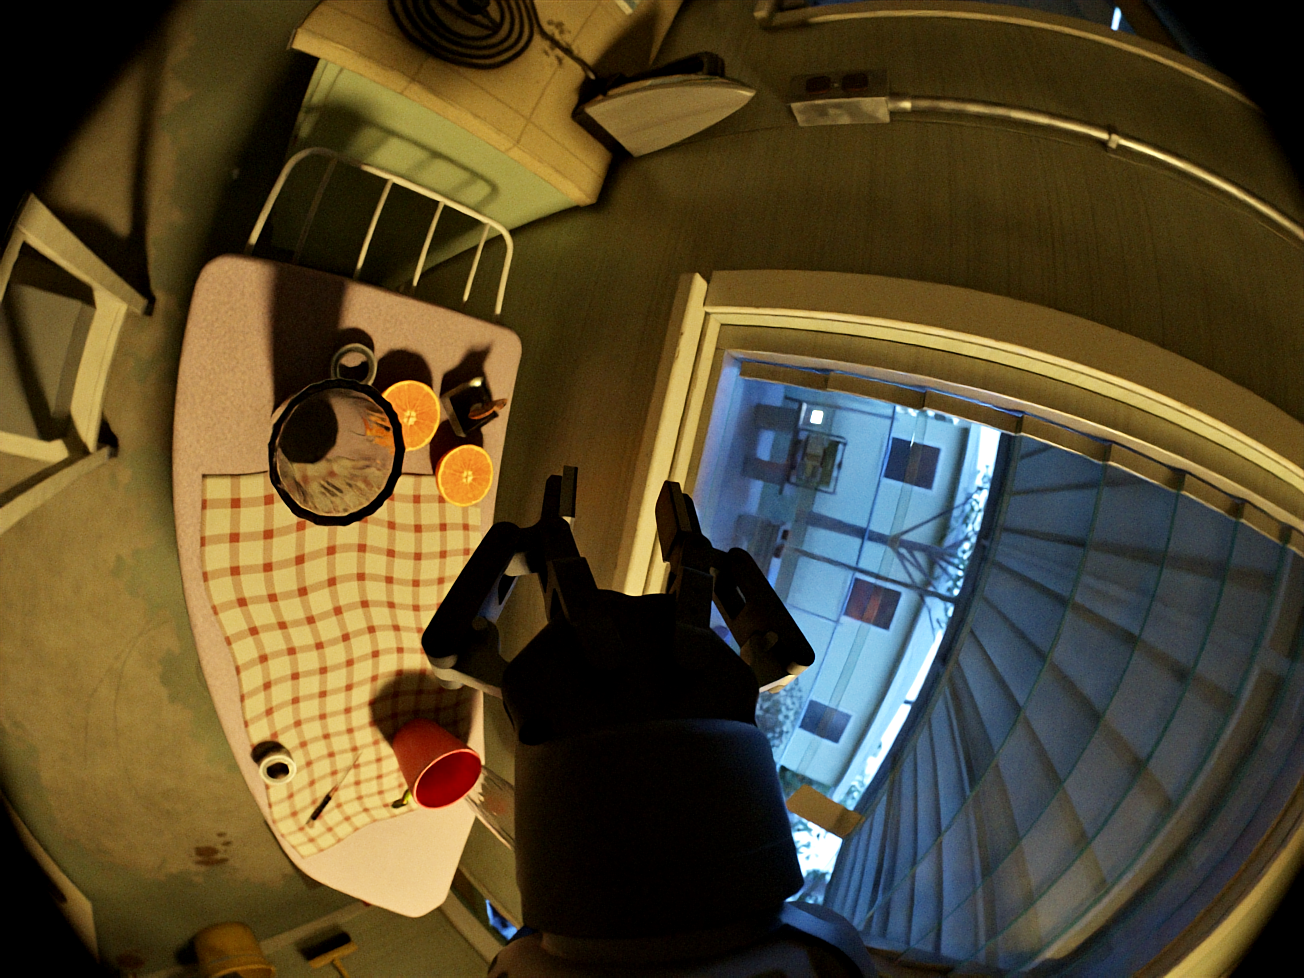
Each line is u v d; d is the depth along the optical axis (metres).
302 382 0.249
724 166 0.355
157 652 0.464
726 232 0.361
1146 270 0.139
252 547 0.239
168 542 0.498
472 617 0.108
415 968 0.838
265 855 0.679
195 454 0.178
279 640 0.271
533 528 0.148
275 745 0.263
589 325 0.465
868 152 0.269
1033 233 0.200
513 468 0.547
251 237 0.165
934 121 0.223
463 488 0.406
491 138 0.298
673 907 0.051
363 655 0.361
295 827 0.270
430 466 0.393
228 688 0.220
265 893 0.624
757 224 0.342
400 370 0.330
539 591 0.523
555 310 0.500
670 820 0.063
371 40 0.125
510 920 0.712
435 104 0.226
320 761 0.313
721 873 0.057
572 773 0.072
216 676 0.209
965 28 0.154
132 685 0.377
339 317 0.258
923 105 0.213
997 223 0.217
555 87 0.304
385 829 0.399
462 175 0.381
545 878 0.058
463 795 0.415
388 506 0.360
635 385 0.428
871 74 0.213
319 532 0.298
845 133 0.277
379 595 0.370
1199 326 0.115
